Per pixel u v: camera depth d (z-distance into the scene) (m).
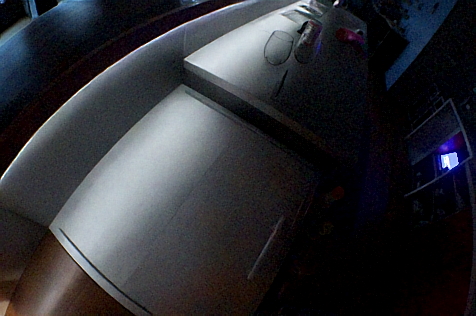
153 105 0.565
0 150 0.150
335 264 1.245
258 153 0.562
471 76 1.321
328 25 1.027
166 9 0.365
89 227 0.375
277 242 0.458
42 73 0.218
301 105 0.564
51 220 0.344
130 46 0.322
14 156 0.182
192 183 0.490
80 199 0.401
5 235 0.193
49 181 0.306
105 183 0.434
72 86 0.250
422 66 1.853
